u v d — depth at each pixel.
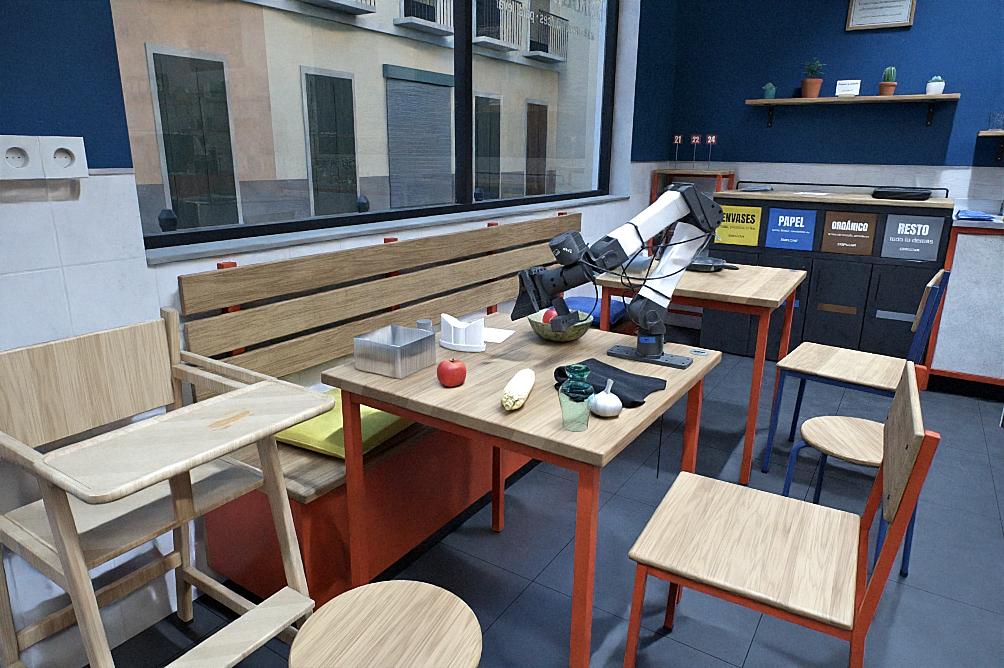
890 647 1.653
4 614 1.285
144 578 1.545
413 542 1.899
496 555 2.008
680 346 1.665
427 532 1.952
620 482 2.463
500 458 2.048
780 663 1.596
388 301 2.196
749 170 4.209
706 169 4.355
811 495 2.387
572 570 1.941
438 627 1.076
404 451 1.796
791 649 1.642
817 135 3.952
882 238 3.465
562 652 1.622
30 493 1.401
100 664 1.035
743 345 3.994
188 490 1.176
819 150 3.964
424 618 1.096
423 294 2.350
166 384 1.436
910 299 3.455
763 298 2.234
